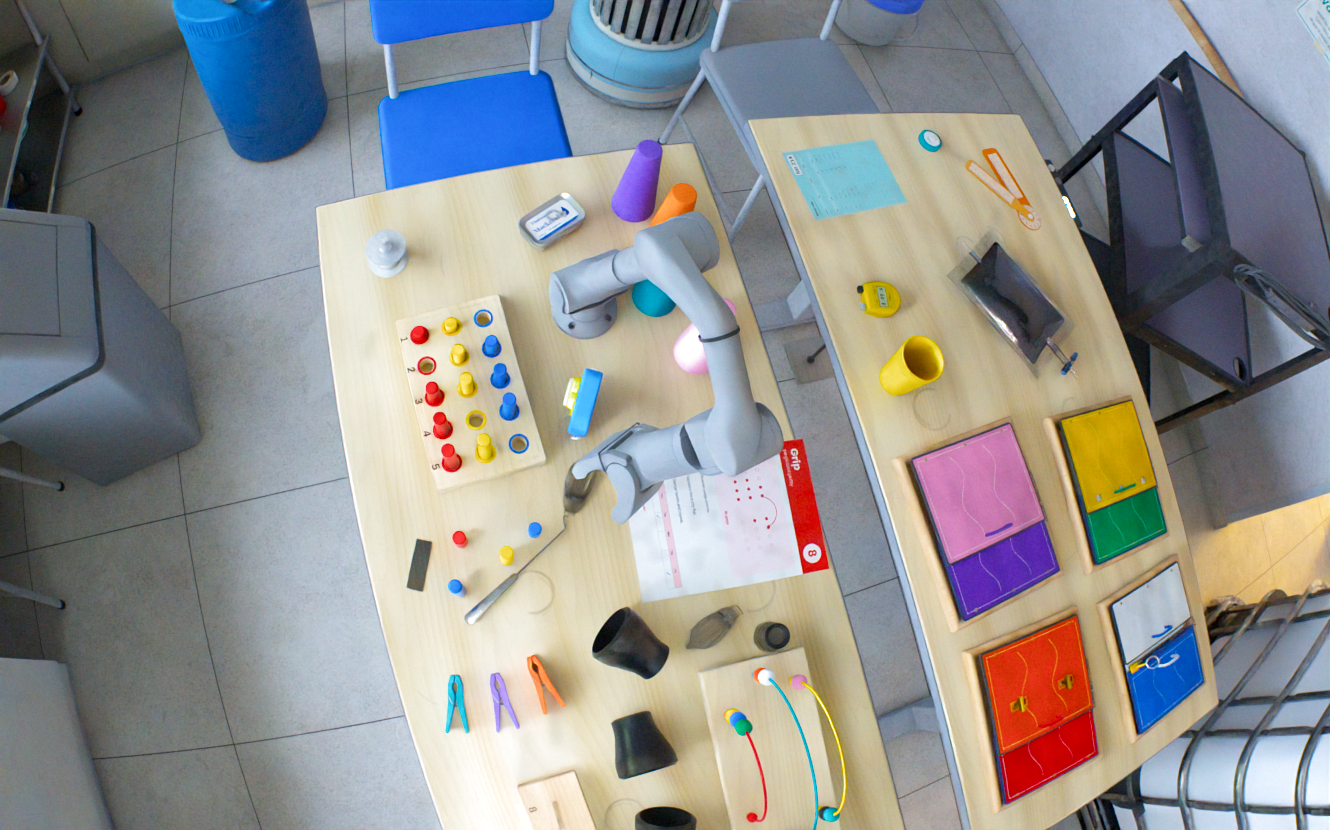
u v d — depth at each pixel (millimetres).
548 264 1261
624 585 1142
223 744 1540
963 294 1347
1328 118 1461
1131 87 2252
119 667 1518
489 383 1158
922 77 2596
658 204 1335
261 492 1743
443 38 2224
